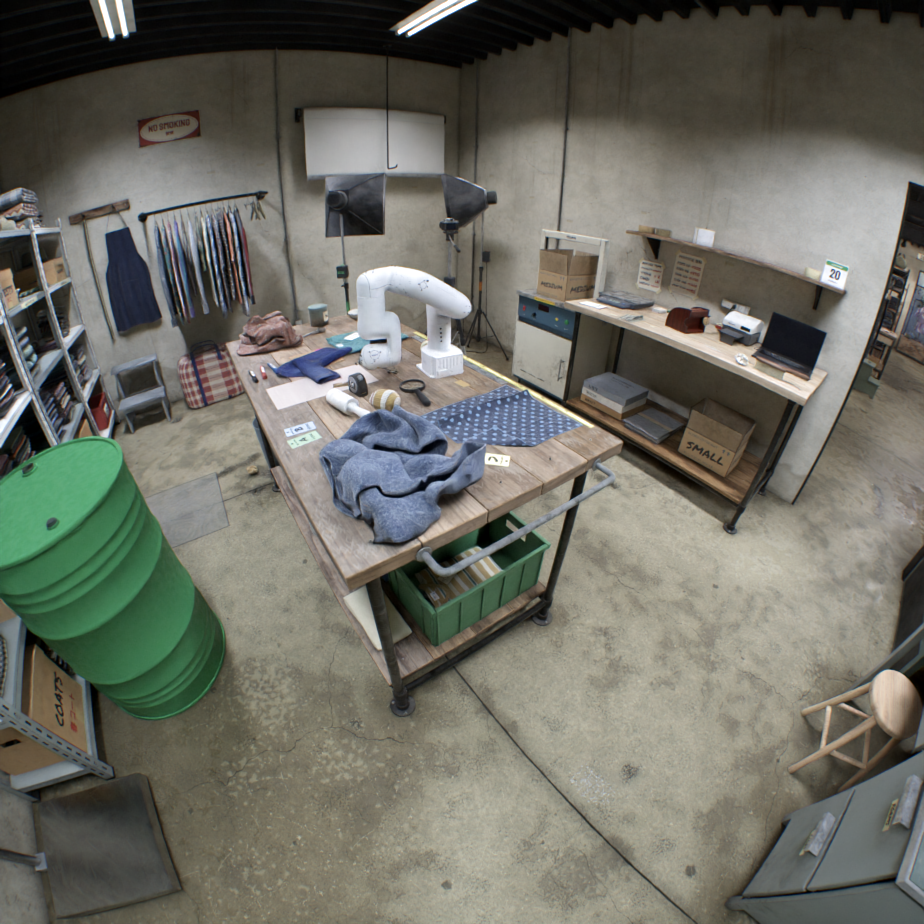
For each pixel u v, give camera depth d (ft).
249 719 3.831
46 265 5.703
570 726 3.945
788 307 5.903
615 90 6.607
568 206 9.143
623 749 3.663
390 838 2.933
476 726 3.982
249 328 5.242
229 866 2.422
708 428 6.643
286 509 6.828
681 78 5.370
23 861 1.385
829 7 2.389
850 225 4.318
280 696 4.126
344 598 4.706
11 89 3.370
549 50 7.197
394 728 3.935
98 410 7.961
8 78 2.987
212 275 8.160
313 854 2.706
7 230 3.515
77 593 2.466
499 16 6.064
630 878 2.477
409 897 2.441
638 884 2.409
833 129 3.719
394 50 7.942
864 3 1.863
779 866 1.839
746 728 3.621
